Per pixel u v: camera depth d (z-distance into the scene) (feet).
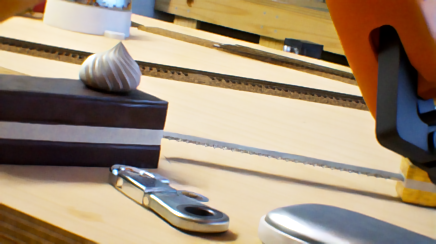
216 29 10.397
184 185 2.070
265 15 8.899
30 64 3.205
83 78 2.120
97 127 2.063
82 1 4.213
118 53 2.126
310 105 3.409
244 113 3.027
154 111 2.127
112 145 2.092
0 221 1.734
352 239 1.587
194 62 3.948
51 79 2.142
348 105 3.512
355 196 2.242
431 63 1.487
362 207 2.155
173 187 2.038
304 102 3.450
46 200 1.791
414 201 2.255
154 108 2.124
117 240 1.645
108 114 2.069
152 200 1.832
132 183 1.894
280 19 8.820
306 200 2.128
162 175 2.118
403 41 1.501
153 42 4.344
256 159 2.433
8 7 0.403
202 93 3.250
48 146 2.011
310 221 1.638
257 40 11.023
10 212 1.721
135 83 2.126
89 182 1.961
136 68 2.137
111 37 4.215
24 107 1.965
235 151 2.479
